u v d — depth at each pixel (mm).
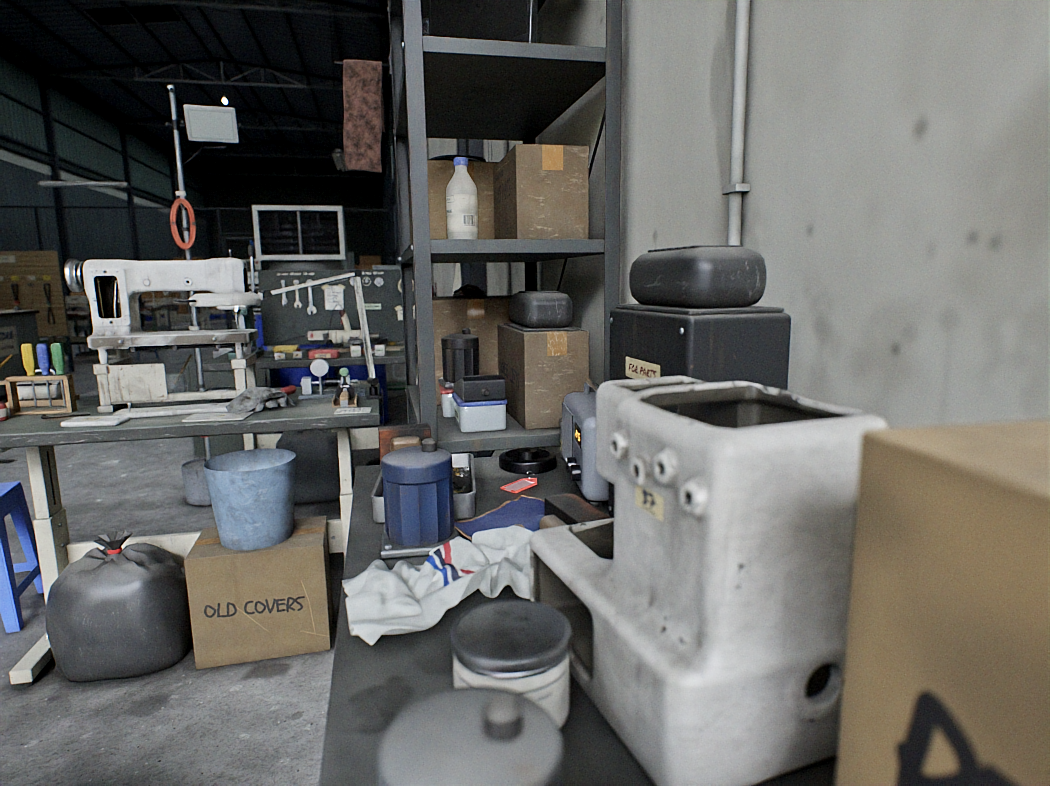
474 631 566
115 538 2067
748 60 983
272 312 3797
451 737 349
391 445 1273
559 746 353
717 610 455
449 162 1821
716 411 646
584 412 1105
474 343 1733
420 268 1396
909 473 293
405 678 630
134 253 12420
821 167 836
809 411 551
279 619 2073
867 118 754
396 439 1274
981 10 608
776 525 456
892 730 311
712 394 594
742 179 1006
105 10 13171
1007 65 586
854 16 766
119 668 1973
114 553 2038
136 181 21534
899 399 729
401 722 368
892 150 721
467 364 1731
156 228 23289
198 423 1888
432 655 668
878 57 733
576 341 1562
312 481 3512
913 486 291
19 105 14598
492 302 1871
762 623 466
